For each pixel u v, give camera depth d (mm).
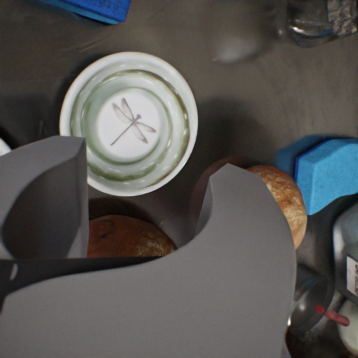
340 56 307
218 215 80
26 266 57
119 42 195
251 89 264
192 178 265
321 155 317
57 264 61
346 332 501
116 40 194
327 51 295
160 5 200
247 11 235
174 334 51
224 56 238
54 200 95
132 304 54
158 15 202
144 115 212
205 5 216
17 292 52
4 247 59
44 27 172
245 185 105
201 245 69
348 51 311
